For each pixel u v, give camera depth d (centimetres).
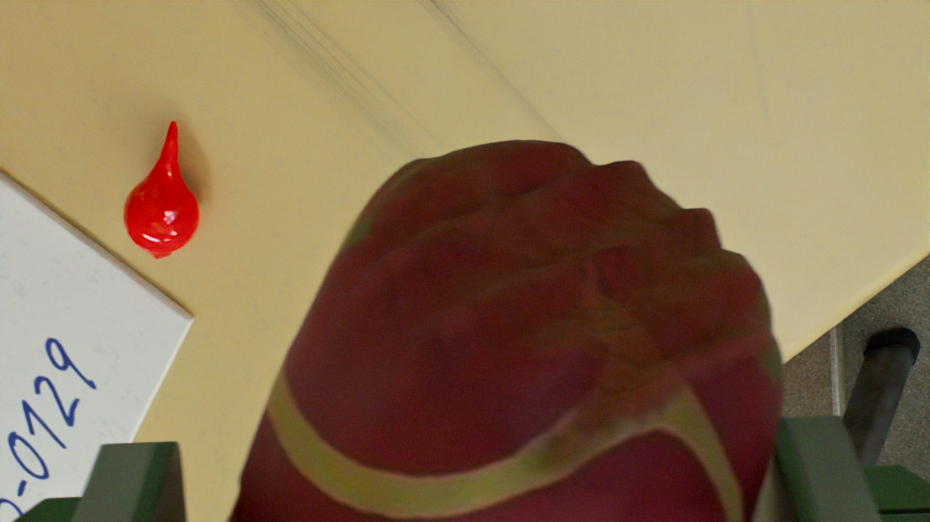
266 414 22.6
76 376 58.1
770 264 47.9
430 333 20.7
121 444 23.5
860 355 160.0
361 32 49.5
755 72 45.9
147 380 57.0
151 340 56.3
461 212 22.3
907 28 44.0
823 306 47.8
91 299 56.5
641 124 47.6
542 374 20.5
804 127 46.0
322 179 51.9
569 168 23.4
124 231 55.3
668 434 20.8
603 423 20.5
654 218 22.9
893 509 22.3
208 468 57.9
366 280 21.3
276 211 52.9
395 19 49.0
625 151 48.1
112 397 57.8
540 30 47.6
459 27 48.4
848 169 46.0
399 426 20.7
